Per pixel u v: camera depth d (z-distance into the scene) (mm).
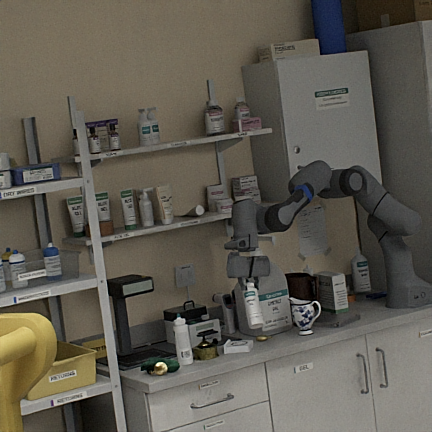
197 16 4570
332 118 4608
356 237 5014
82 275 3926
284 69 4481
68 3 4276
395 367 4368
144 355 4176
